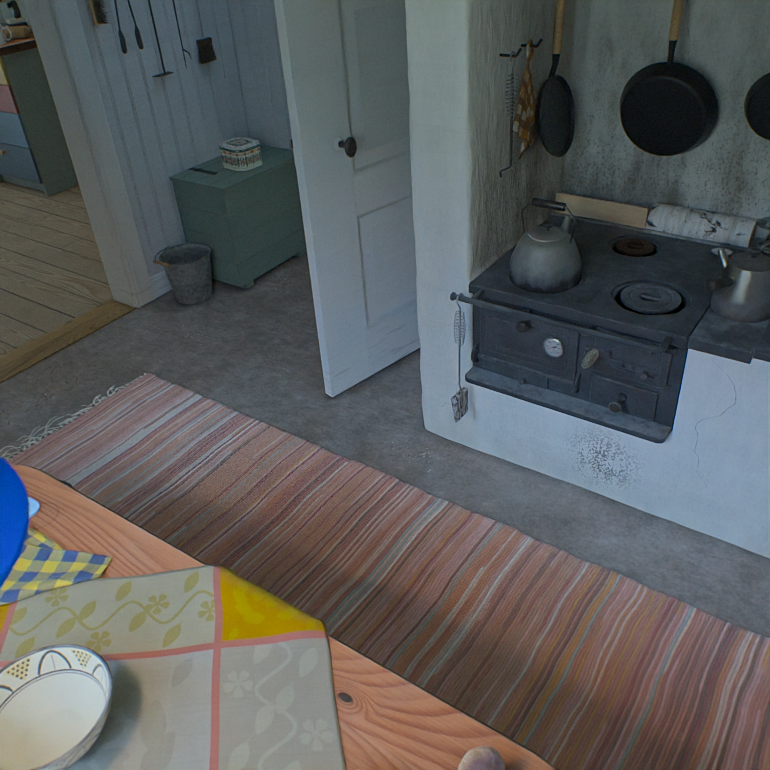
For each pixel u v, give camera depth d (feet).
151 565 3.650
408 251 8.868
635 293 6.589
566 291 6.694
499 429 7.699
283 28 6.668
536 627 6.138
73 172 15.677
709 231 7.337
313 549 6.984
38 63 14.437
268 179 11.114
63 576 3.569
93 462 8.223
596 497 7.340
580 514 7.167
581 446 7.206
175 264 10.594
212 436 8.473
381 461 7.973
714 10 6.609
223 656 3.199
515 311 6.503
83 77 9.423
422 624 6.229
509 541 6.918
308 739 2.872
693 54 6.877
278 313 10.750
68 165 15.541
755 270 5.874
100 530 3.868
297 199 11.767
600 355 6.499
